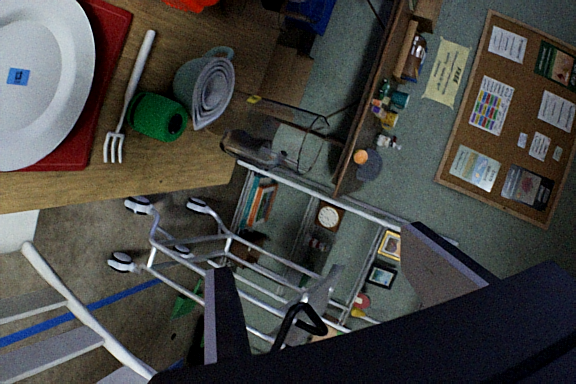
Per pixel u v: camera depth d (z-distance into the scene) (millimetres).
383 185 2573
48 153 386
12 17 278
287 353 68
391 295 2605
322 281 1620
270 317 2938
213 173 816
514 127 2226
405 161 2511
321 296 1838
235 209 2823
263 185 2610
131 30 458
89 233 1525
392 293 2601
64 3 324
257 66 803
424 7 2059
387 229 2563
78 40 366
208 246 2645
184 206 2178
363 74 2558
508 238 2302
